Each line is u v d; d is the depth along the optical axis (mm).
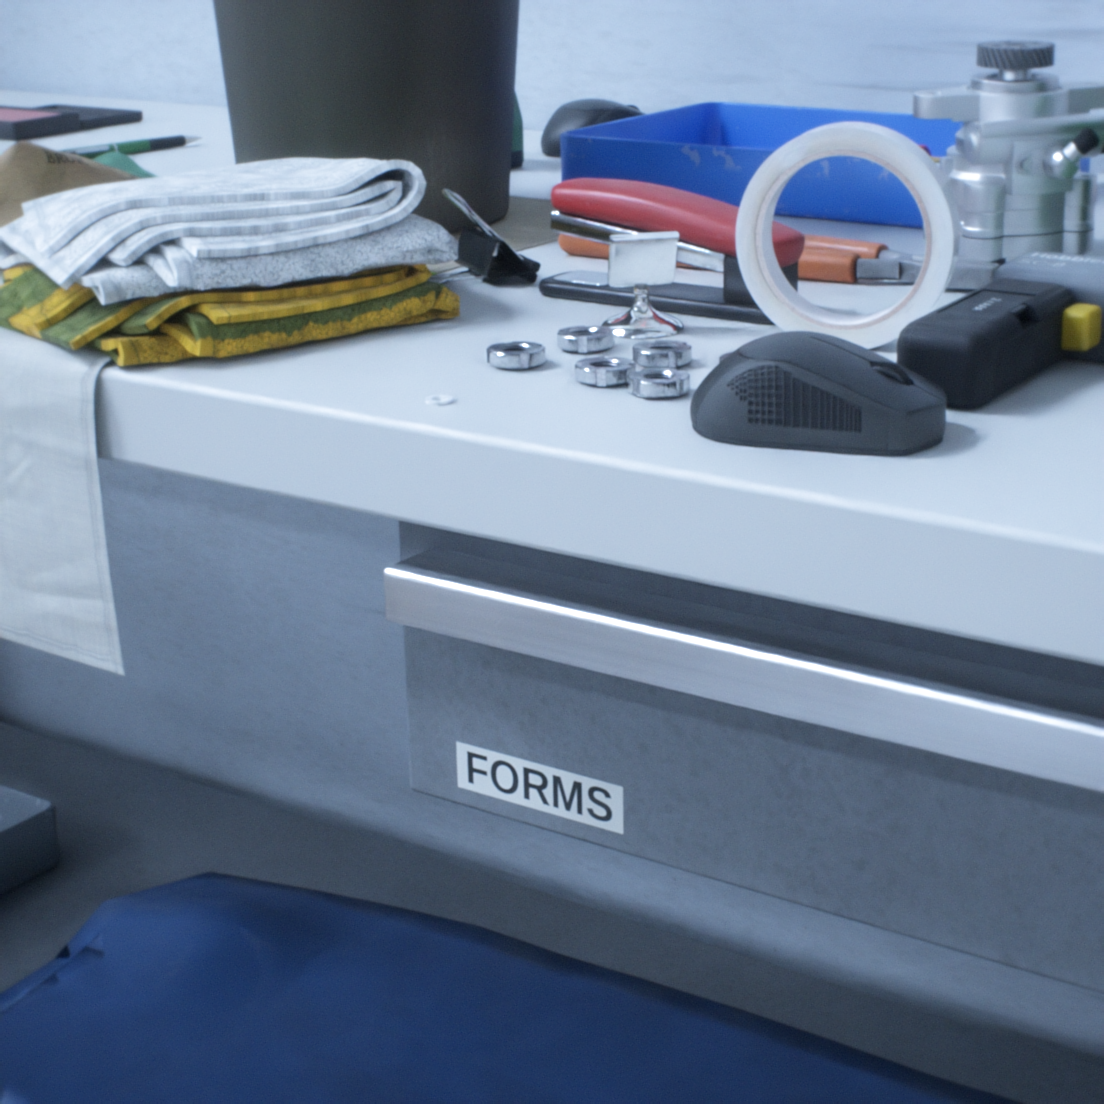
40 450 1005
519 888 1913
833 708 798
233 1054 1649
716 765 880
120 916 1816
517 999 1716
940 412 828
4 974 1783
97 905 1896
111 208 1022
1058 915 806
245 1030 1681
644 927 1841
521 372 958
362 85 1224
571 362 974
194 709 2195
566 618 860
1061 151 1127
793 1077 1608
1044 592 733
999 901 819
